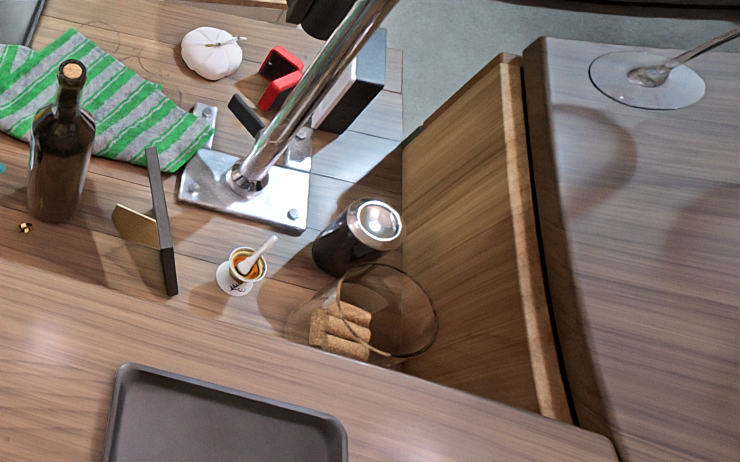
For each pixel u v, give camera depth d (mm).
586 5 2324
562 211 665
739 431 582
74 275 861
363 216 788
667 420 581
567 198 670
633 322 615
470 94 825
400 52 1043
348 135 970
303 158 937
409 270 858
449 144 841
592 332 610
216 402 566
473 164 780
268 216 893
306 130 959
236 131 970
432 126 894
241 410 564
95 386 574
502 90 767
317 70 684
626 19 2293
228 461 546
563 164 688
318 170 942
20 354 586
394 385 581
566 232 655
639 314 619
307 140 951
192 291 854
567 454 563
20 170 933
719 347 610
